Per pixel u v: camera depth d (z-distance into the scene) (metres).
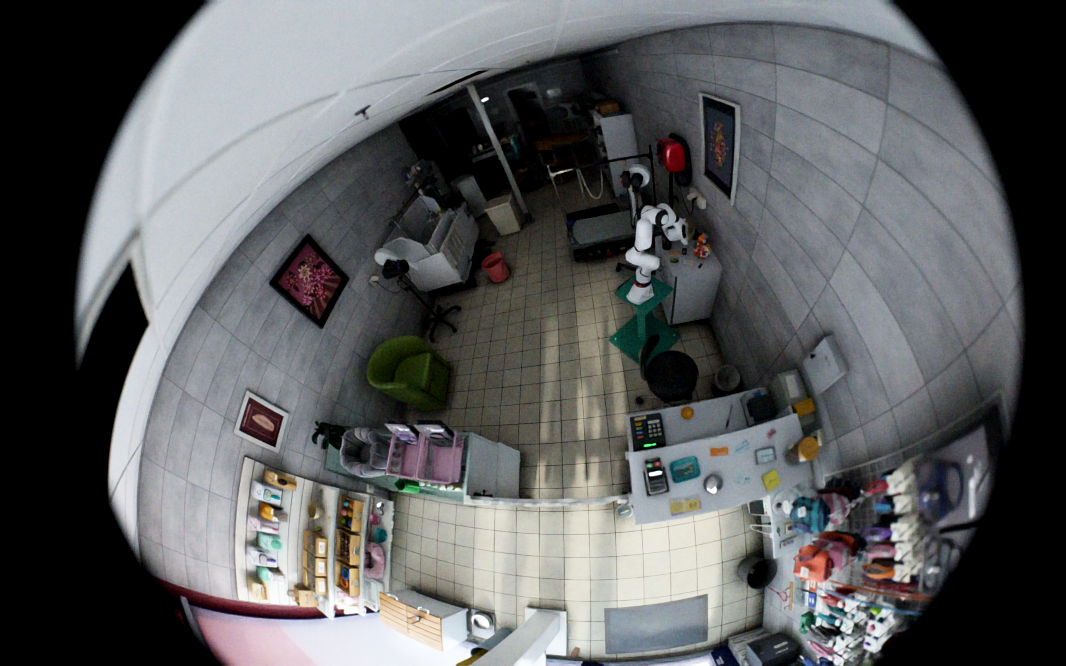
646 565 1.424
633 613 1.183
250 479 0.936
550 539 1.748
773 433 0.888
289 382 1.582
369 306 2.706
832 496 0.502
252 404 1.178
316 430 1.731
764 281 1.316
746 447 0.912
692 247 2.114
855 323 0.608
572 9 0.437
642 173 1.996
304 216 1.839
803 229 0.839
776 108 0.664
